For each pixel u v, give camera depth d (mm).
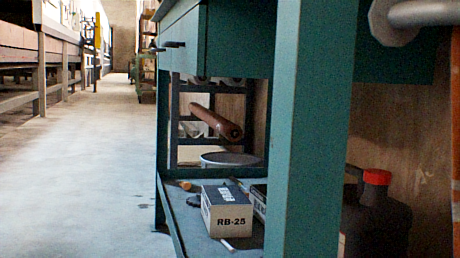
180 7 1041
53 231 1705
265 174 1887
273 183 375
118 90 10392
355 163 1310
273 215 375
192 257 1061
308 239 354
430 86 992
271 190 380
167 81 1725
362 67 871
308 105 336
